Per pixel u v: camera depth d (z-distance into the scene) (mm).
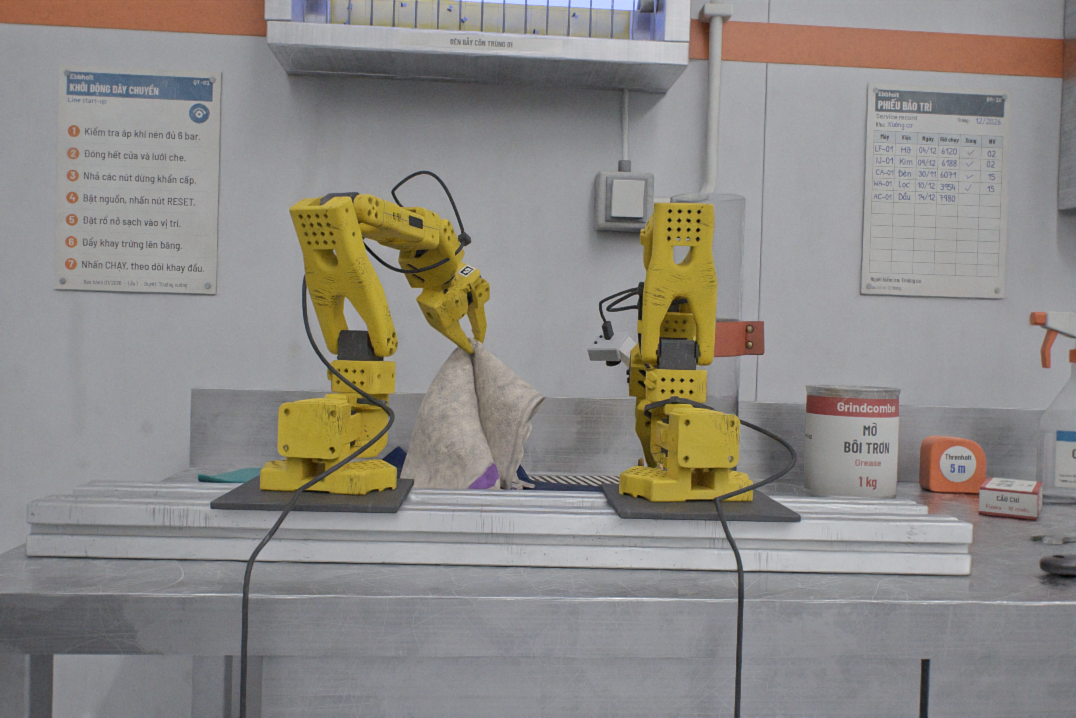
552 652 625
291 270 1267
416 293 1279
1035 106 1338
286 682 625
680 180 1303
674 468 746
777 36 1308
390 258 1276
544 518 705
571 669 638
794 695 650
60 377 1247
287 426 727
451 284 948
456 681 633
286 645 612
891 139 1320
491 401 983
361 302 781
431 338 1282
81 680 1256
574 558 707
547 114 1288
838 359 1324
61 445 1249
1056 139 1341
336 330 814
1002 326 1340
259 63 1259
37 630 601
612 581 671
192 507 696
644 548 709
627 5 1212
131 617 605
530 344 1292
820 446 1083
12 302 1241
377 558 701
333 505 689
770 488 1141
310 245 770
